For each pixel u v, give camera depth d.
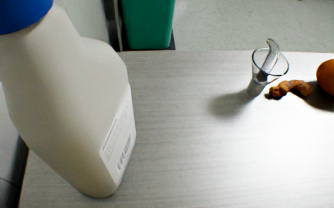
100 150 0.158
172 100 0.319
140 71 0.345
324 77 0.312
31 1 0.076
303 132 0.299
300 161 0.275
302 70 0.365
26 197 0.237
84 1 0.782
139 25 1.307
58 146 0.128
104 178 0.196
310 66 0.372
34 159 0.262
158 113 0.306
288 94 0.334
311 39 1.840
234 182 0.259
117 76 0.159
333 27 1.975
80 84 0.119
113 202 0.241
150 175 0.260
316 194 0.252
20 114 0.114
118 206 0.239
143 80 0.336
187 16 1.897
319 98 0.334
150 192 0.250
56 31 0.093
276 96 0.331
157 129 0.293
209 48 1.687
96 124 0.142
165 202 0.244
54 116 0.113
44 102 0.107
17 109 0.112
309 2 2.199
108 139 0.169
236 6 2.033
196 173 0.264
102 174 0.187
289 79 0.352
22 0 0.073
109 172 0.193
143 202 0.243
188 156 0.275
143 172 0.262
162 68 0.350
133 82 0.333
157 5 1.199
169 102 0.317
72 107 0.117
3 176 0.297
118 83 0.163
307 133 0.298
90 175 0.173
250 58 0.373
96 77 0.132
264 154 0.279
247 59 0.371
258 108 0.318
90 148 0.145
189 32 1.779
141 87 0.329
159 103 0.315
